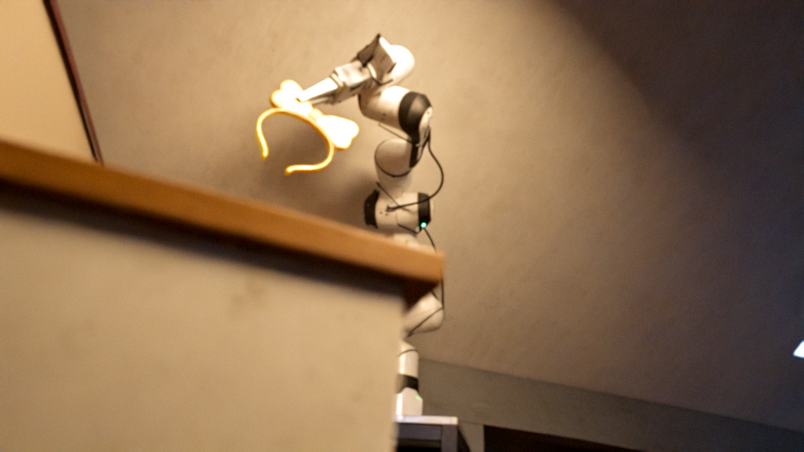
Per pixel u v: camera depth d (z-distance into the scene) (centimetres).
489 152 153.9
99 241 30.3
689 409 221.1
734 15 149.0
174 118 134.0
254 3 125.8
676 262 185.0
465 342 183.3
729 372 215.7
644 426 206.4
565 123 154.2
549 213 166.6
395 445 139.5
